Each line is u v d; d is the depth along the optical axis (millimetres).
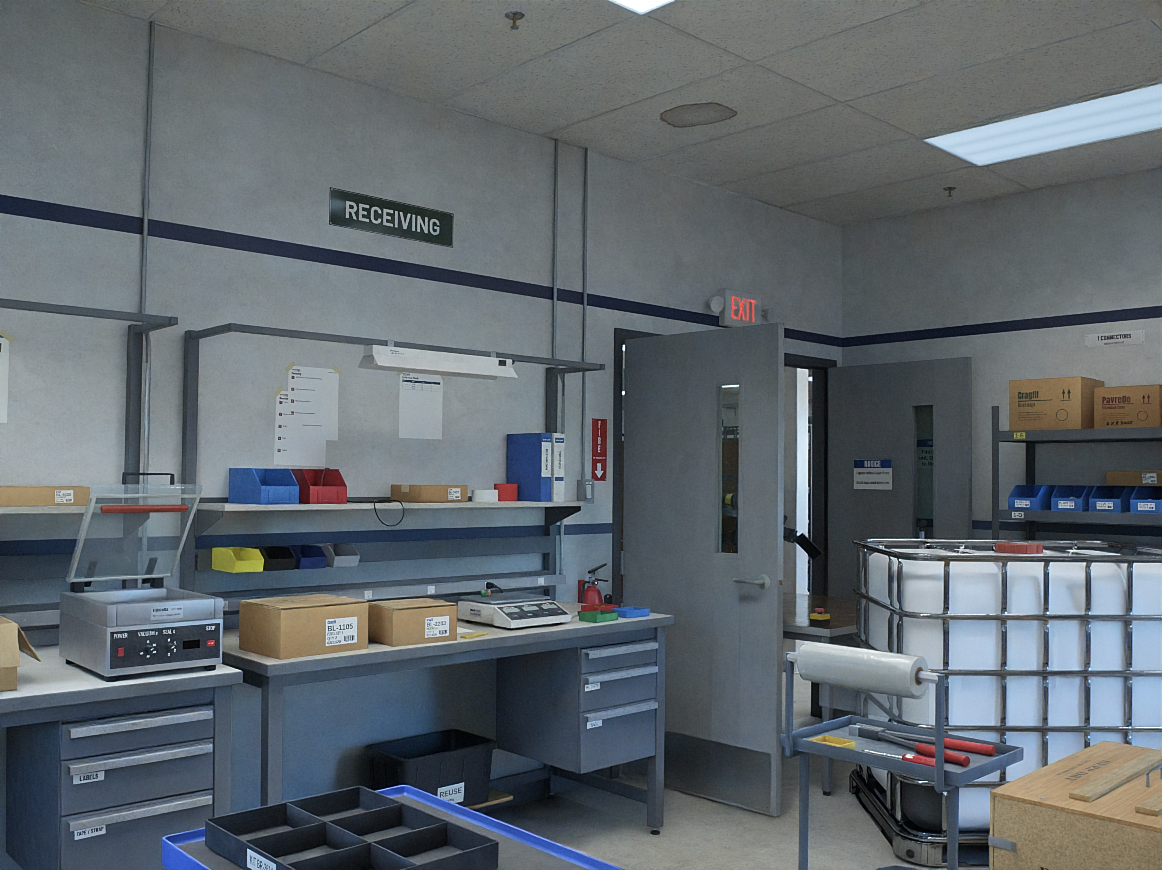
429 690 4418
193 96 3760
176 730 2915
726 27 3687
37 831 2841
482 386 4637
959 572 4029
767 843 4217
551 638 3890
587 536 5053
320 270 4102
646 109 4531
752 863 3994
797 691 7287
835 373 6388
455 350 4093
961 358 5793
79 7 3489
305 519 4041
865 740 2663
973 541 4970
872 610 4627
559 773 4751
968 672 3948
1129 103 4320
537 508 4842
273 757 3161
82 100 3494
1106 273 5404
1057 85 4165
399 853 1663
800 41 3796
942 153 5078
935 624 3998
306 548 3914
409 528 4365
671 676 4949
